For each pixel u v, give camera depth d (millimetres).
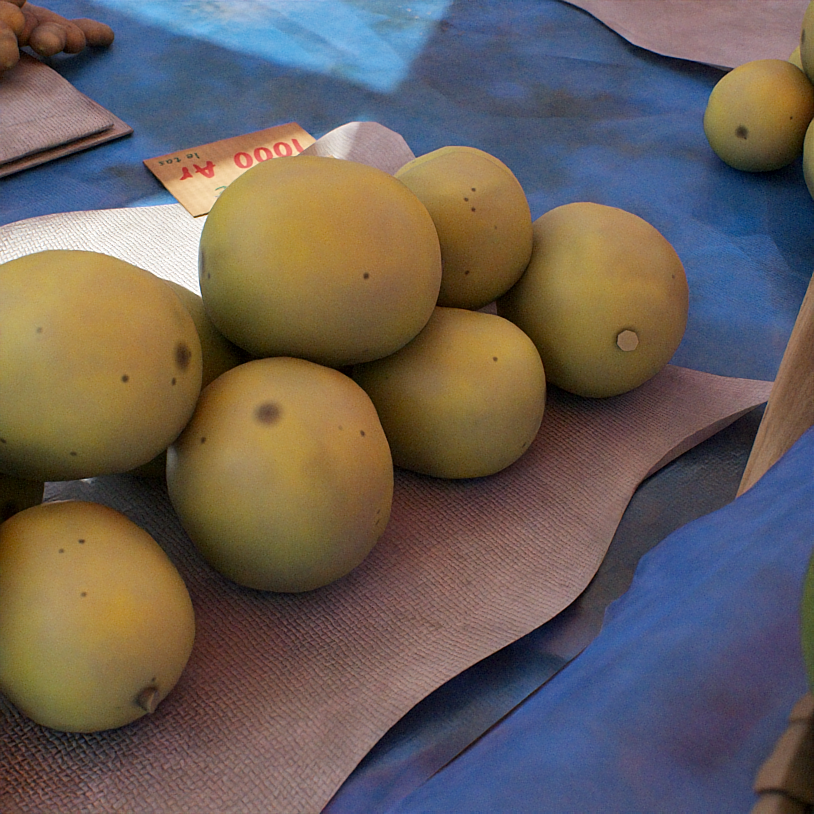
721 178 857
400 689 523
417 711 523
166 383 490
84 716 472
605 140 890
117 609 466
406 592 568
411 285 544
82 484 611
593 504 615
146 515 597
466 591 570
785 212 828
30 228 758
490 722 521
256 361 538
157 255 757
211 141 866
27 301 475
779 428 528
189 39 982
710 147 887
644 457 642
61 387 471
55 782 490
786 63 841
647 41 1008
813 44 816
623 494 621
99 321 473
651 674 312
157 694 480
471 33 1011
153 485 612
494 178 615
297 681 530
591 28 1026
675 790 288
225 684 527
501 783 291
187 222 785
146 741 505
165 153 851
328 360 553
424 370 578
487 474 607
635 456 642
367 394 546
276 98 916
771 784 251
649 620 344
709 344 718
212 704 519
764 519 378
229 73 942
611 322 618
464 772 313
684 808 284
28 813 479
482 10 1045
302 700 523
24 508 549
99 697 467
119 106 897
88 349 470
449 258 601
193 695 522
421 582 573
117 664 465
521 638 554
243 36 989
